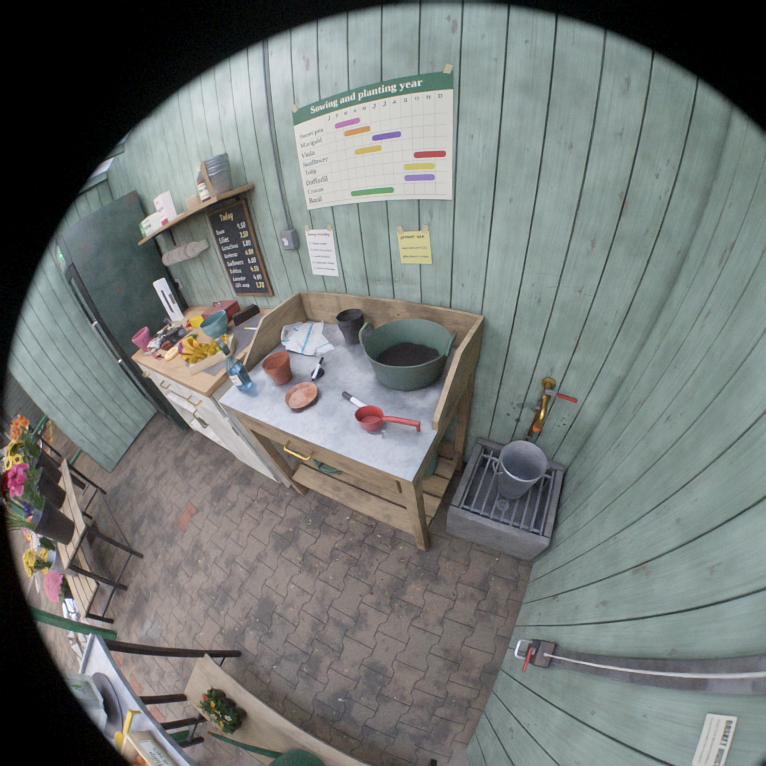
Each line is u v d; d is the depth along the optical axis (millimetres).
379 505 1369
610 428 934
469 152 507
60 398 878
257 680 957
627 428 778
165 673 812
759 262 227
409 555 1441
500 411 1299
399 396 914
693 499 376
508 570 1402
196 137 431
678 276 544
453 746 861
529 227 642
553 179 503
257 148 537
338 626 1197
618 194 464
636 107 246
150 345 1112
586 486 1019
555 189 524
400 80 338
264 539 1429
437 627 1227
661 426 565
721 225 312
